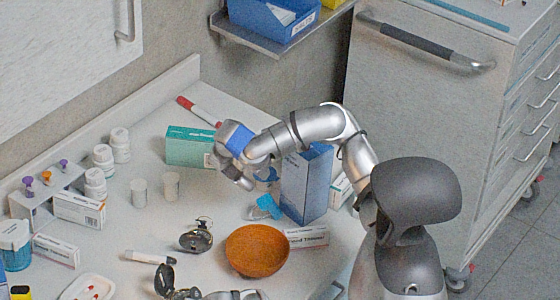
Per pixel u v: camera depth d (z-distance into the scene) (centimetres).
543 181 350.6
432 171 145.2
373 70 272.9
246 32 224.2
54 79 141.2
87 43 143.9
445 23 251.2
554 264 318.9
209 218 193.5
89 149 206.6
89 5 140.8
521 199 342.4
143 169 205.4
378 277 155.8
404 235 153.9
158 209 196.4
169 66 222.2
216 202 199.1
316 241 189.4
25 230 178.4
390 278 154.2
